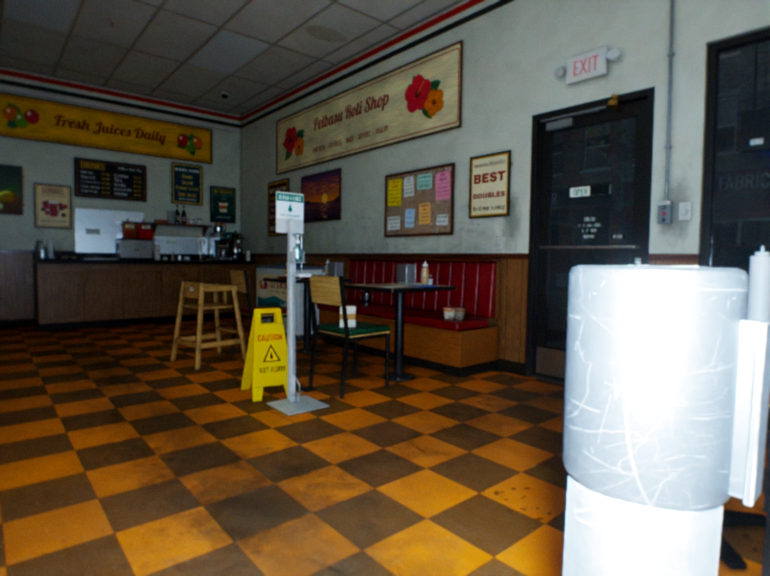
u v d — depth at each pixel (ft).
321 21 15.807
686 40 9.845
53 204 20.929
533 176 12.740
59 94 20.859
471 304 13.943
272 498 6.192
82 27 16.187
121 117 22.513
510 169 13.247
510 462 7.421
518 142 13.046
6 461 7.059
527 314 13.006
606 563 0.640
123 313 21.143
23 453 7.370
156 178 23.746
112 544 5.090
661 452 0.588
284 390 11.315
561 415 9.731
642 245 10.685
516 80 13.028
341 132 19.204
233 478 6.735
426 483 6.688
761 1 8.834
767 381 0.588
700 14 9.626
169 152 24.039
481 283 13.698
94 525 5.443
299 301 18.127
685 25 9.846
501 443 8.199
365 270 17.827
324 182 20.223
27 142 20.208
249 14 15.358
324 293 11.068
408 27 16.108
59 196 21.060
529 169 12.814
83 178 21.620
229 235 24.774
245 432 8.538
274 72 20.266
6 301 20.042
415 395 11.067
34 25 15.914
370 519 5.729
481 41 13.877
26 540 5.096
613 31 10.990
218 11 15.173
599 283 0.631
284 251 23.087
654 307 0.585
